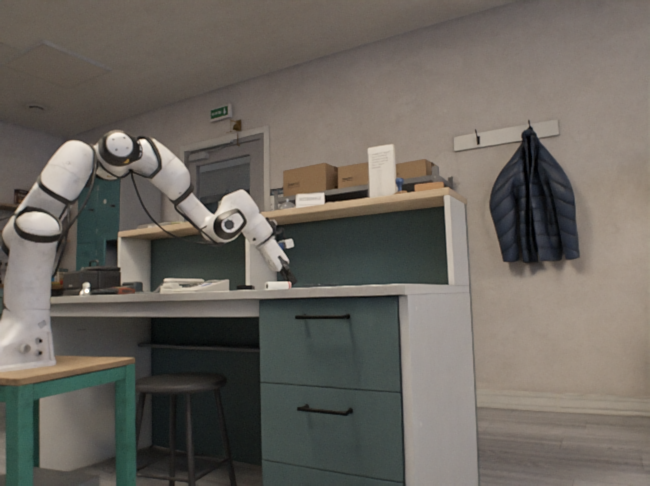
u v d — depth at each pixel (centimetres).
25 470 100.5
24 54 362.0
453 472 140.1
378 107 365.3
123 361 133.1
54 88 432.2
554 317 294.9
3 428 275.6
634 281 275.2
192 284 205.2
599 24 294.4
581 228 291.5
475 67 331.3
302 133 397.0
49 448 194.9
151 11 322.5
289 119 404.5
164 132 477.8
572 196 275.0
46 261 124.3
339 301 126.9
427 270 178.3
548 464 198.9
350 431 122.3
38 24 329.5
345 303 126.0
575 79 299.3
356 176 330.7
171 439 178.1
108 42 359.1
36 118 500.7
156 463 215.5
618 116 285.8
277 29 351.8
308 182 346.5
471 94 331.3
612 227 283.1
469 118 330.7
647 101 278.6
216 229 154.7
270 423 134.2
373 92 368.3
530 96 312.0
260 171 414.4
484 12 331.0
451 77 339.2
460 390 151.8
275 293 135.3
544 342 296.5
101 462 216.8
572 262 292.4
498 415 284.8
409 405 116.3
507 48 321.6
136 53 377.8
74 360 132.6
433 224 178.6
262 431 135.3
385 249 187.1
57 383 111.0
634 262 276.0
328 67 390.0
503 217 296.6
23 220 118.5
